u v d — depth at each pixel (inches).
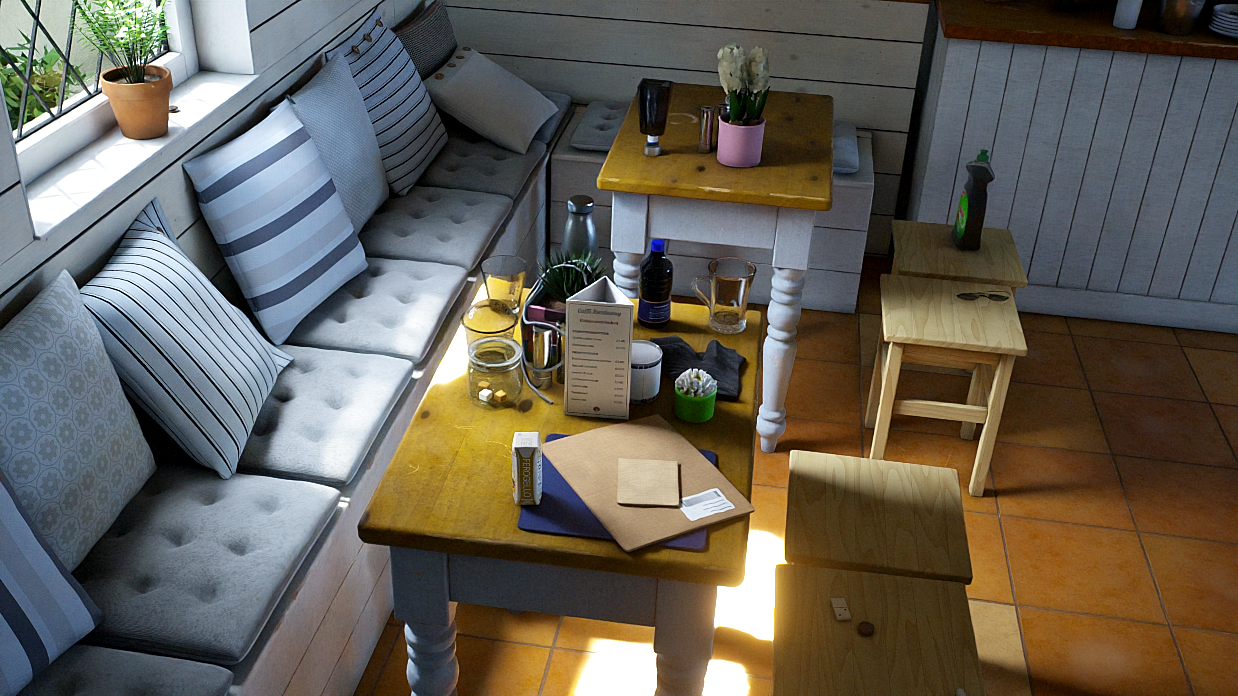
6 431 69.31
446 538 66.16
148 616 73.20
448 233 121.67
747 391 79.85
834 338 147.14
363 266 113.51
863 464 94.10
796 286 115.05
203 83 104.51
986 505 119.25
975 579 109.63
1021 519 117.48
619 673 98.17
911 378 139.64
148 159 89.69
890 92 155.67
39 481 71.19
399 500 68.57
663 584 67.26
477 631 101.77
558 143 150.69
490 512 67.91
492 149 141.11
